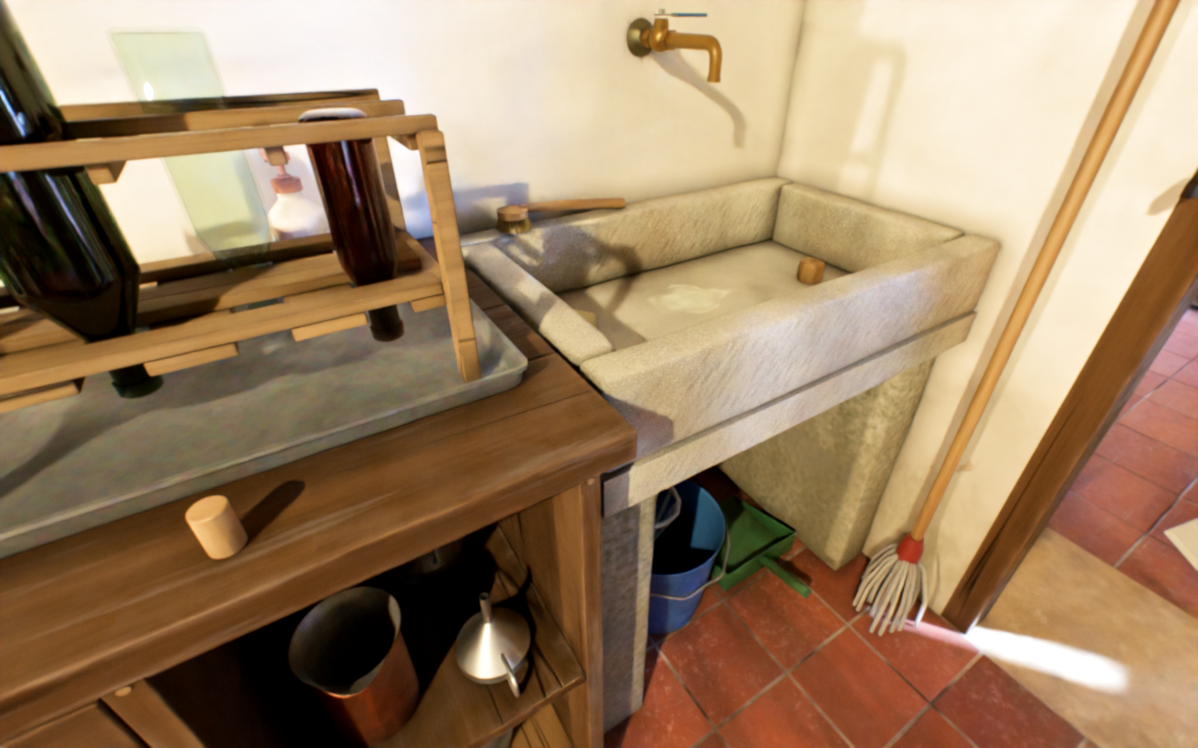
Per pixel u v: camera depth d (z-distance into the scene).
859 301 0.750
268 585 0.356
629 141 1.032
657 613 1.154
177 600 0.345
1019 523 1.043
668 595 1.064
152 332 0.414
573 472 0.468
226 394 0.526
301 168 0.767
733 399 0.693
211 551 0.366
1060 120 0.814
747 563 1.303
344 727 0.616
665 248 1.117
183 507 0.409
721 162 1.179
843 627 1.236
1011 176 0.888
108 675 0.324
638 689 1.031
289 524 0.397
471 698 0.688
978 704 1.100
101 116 0.461
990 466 1.057
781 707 1.092
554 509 0.616
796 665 1.163
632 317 0.961
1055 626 1.242
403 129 0.415
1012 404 0.989
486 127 0.878
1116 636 1.223
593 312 0.975
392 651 0.602
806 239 1.190
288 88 0.718
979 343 1.007
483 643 0.701
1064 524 1.492
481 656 0.699
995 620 1.253
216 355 0.423
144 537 0.386
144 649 0.329
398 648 0.618
